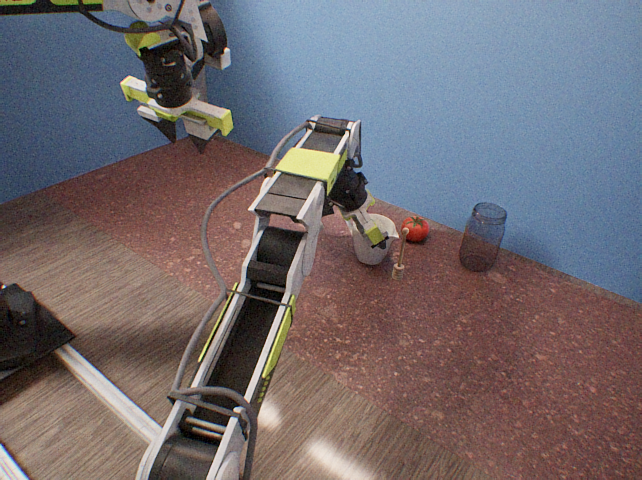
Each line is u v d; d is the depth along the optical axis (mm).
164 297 805
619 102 748
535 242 940
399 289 858
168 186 1122
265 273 514
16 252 882
